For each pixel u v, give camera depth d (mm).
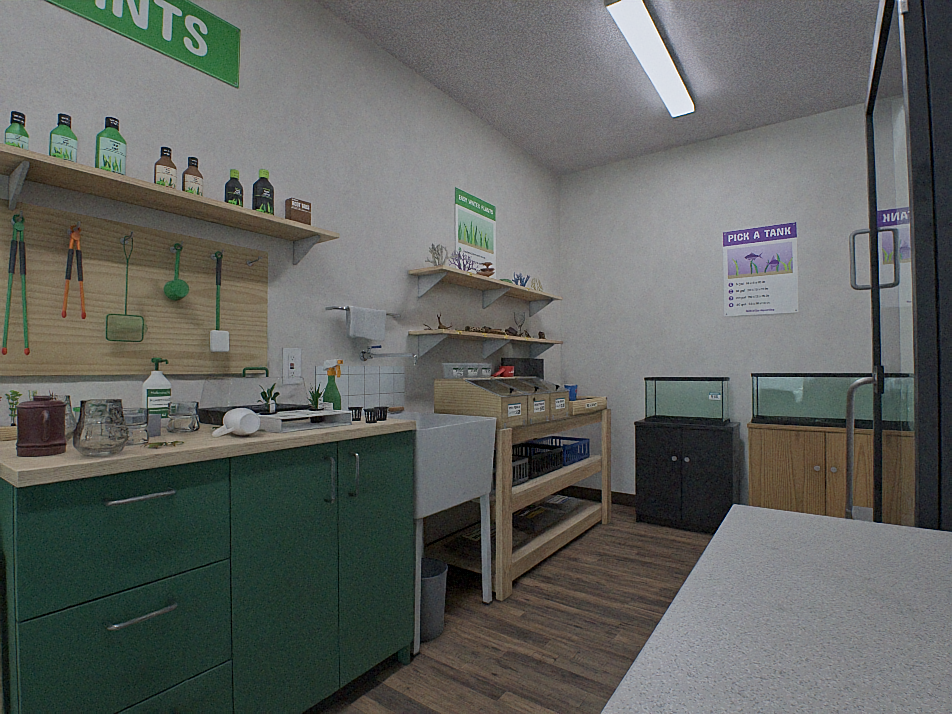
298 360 2073
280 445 1321
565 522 3044
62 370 1401
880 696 264
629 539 3066
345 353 2285
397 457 1711
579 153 3751
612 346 3906
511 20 2290
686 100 2868
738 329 3379
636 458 3397
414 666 1754
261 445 1275
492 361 3302
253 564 1269
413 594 1827
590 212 4025
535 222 3827
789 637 329
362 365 2369
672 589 2358
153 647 1068
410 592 1754
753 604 377
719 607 374
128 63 1555
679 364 3606
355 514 1553
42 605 910
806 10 2189
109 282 1501
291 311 2053
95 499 988
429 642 1913
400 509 1719
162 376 1566
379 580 1632
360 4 2178
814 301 3119
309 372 2122
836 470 2698
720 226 3451
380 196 2478
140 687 1044
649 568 2614
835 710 255
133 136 1569
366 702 1557
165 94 1649
